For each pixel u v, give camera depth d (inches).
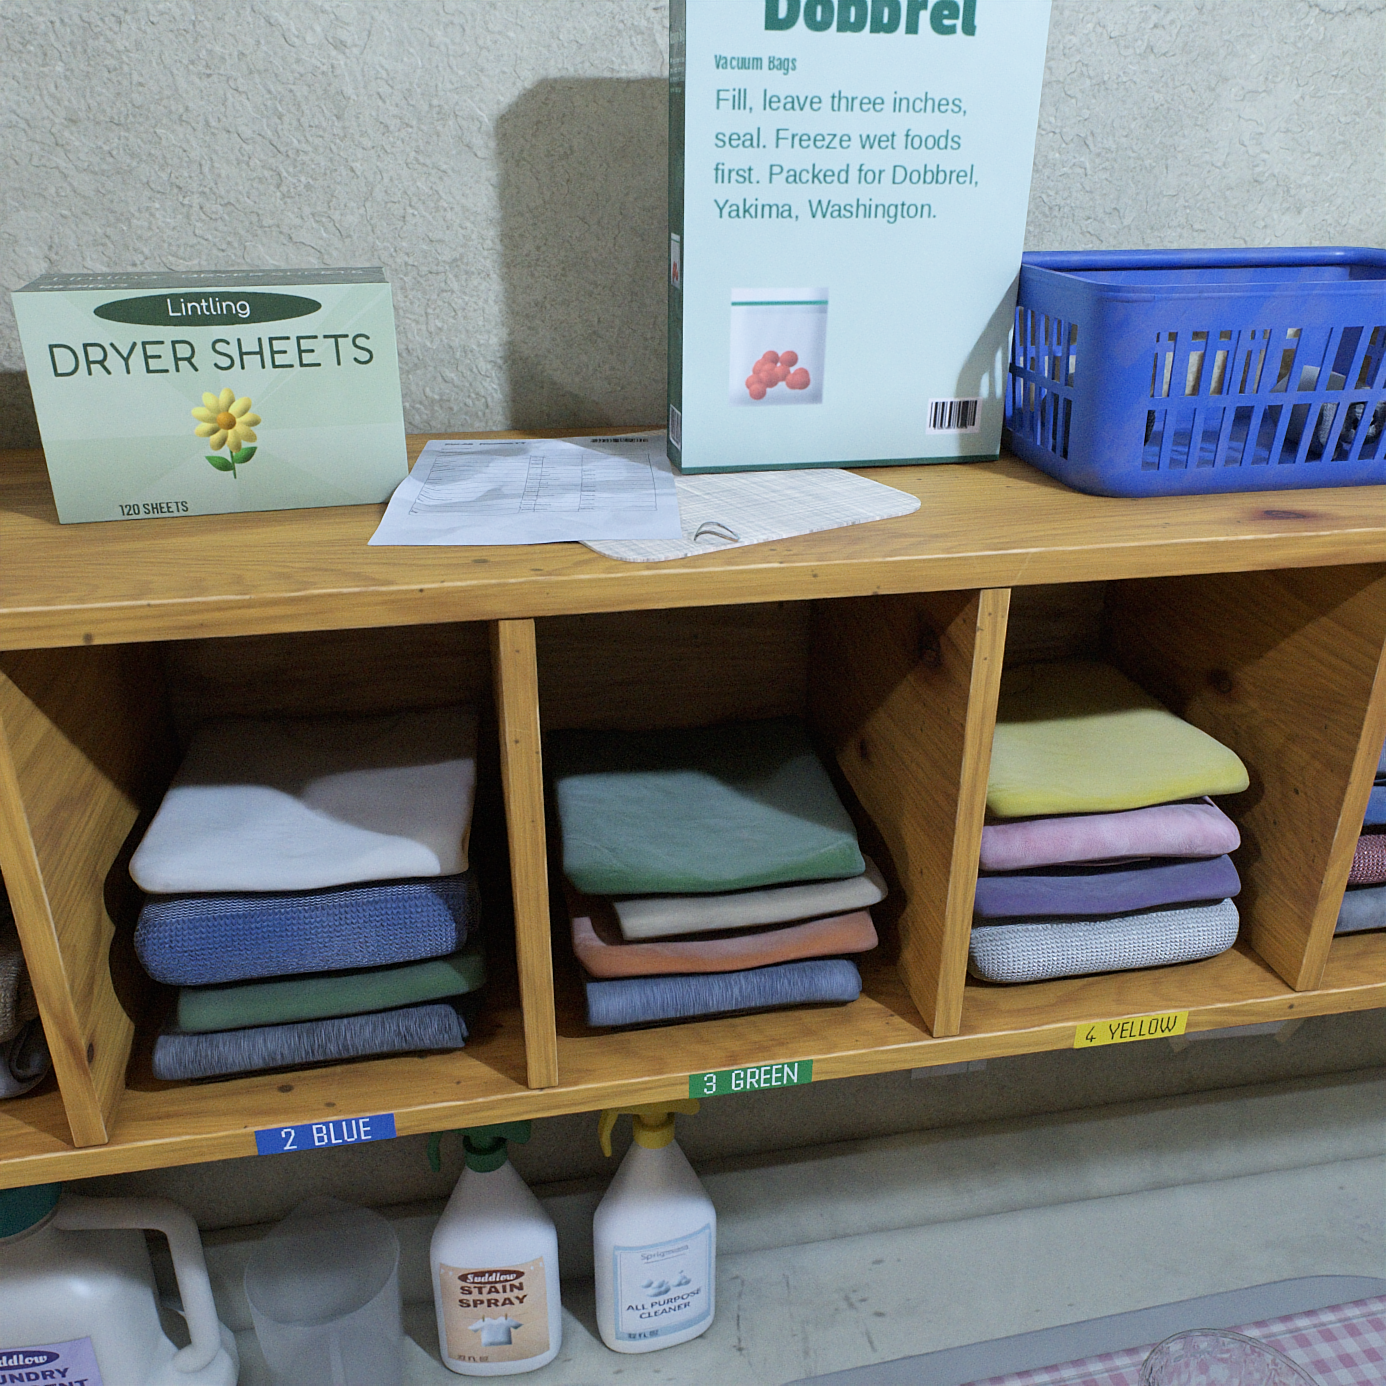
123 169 27.99
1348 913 30.64
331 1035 26.27
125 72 27.25
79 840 24.71
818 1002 28.48
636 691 35.42
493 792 35.91
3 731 21.22
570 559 22.65
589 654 34.68
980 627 23.88
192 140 28.01
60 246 28.39
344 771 29.54
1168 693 33.94
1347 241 34.05
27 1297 34.22
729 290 26.09
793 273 26.20
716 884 27.24
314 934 25.52
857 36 24.61
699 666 35.46
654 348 31.79
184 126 27.87
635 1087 26.90
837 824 28.76
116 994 26.36
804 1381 36.65
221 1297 41.12
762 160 25.17
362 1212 41.44
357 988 26.24
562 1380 40.30
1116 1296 43.24
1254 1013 29.46
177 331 23.49
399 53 28.05
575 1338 41.68
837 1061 27.67
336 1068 27.10
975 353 27.79
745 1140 43.63
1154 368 34.54
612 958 27.26
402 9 27.72
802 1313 42.57
